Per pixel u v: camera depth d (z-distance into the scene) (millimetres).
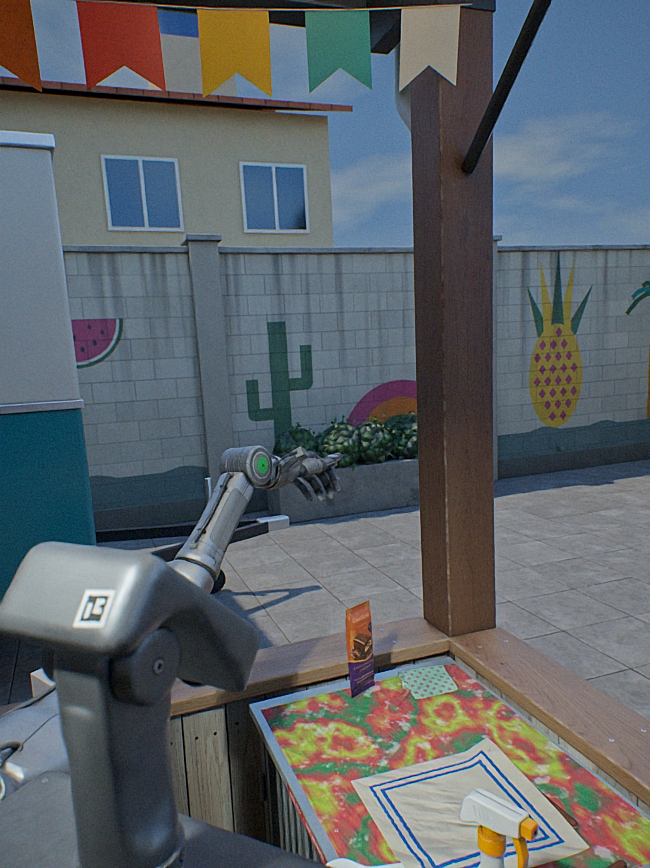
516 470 8350
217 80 1321
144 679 376
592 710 1349
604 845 1026
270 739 1338
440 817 1097
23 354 3215
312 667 1577
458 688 1490
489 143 1552
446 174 1526
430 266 1601
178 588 376
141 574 357
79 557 379
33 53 1202
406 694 1475
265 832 1605
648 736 1257
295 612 4464
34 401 3260
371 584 4905
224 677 438
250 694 1524
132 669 368
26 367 3227
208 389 6804
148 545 6225
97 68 1225
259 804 1590
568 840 1035
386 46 1847
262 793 1476
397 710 1414
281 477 1251
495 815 787
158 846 403
